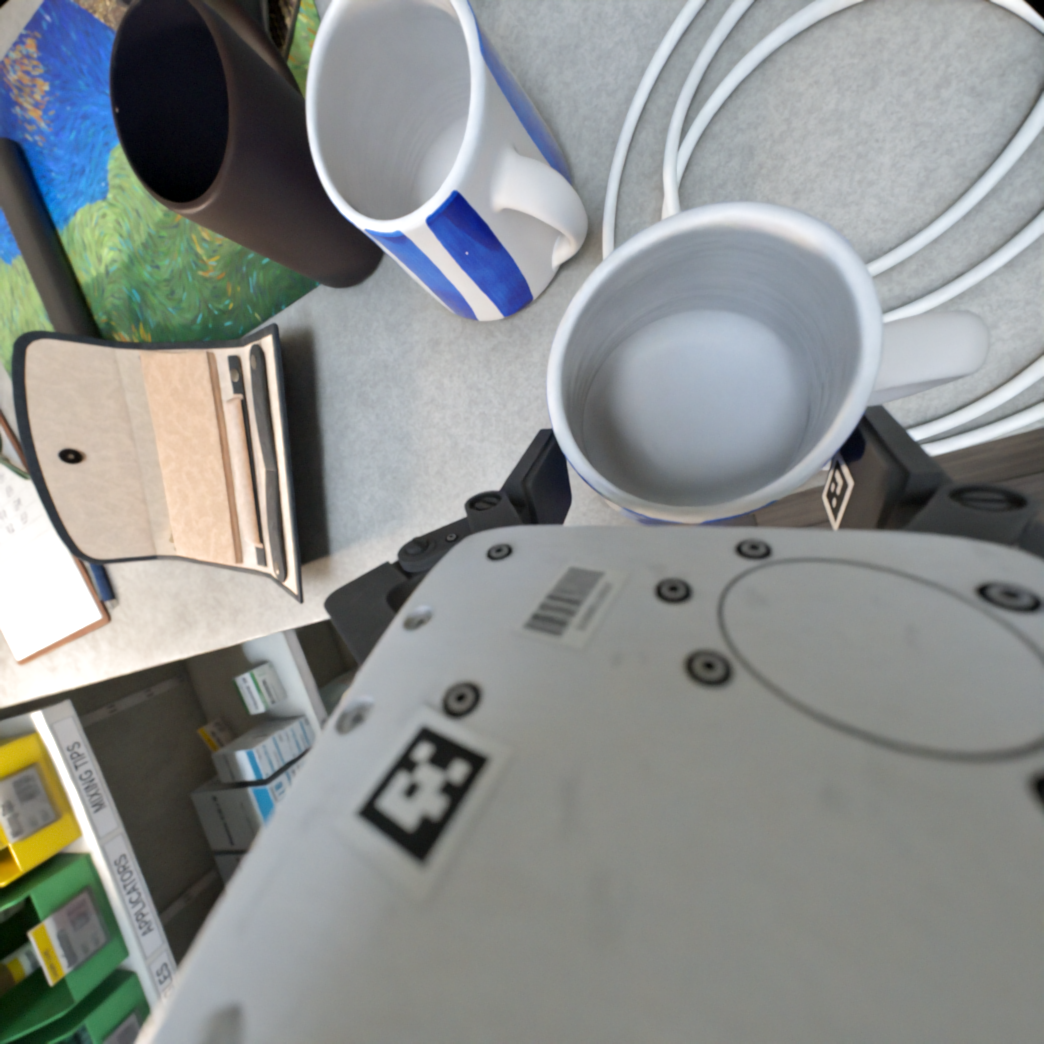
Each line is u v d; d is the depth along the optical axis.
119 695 0.993
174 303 0.356
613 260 0.114
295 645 0.955
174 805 1.027
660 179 0.218
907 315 0.190
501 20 0.231
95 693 0.962
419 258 0.195
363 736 0.054
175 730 1.061
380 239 0.185
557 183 0.171
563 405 0.126
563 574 0.070
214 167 0.248
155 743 1.024
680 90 0.209
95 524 0.393
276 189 0.212
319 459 0.336
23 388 0.355
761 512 1.026
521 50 0.230
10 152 0.370
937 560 0.060
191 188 0.236
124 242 0.361
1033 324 0.182
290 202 0.220
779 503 1.009
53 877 0.610
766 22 0.194
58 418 0.368
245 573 0.395
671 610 0.059
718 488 0.191
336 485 0.335
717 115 0.205
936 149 0.183
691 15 0.199
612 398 0.202
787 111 0.196
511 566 0.077
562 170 0.214
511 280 0.222
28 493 0.488
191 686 1.111
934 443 0.195
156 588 0.450
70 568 0.491
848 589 0.057
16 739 0.618
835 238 0.099
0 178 0.375
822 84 0.191
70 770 0.626
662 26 0.207
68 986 0.635
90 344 0.369
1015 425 0.184
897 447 0.094
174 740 1.055
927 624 0.051
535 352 0.257
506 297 0.233
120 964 0.671
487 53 0.156
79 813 0.632
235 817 0.914
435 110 0.220
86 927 0.622
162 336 0.369
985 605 0.053
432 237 0.181
